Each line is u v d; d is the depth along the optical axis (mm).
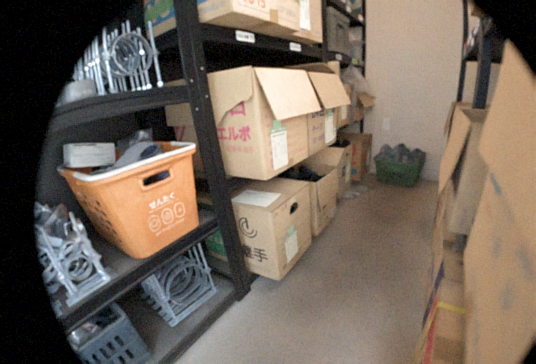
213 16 621
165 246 714
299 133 987
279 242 1002
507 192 206
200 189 926
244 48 1104
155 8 698
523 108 198
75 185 627
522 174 177
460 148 466
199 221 845
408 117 2145
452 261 663
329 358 821
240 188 1140
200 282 1091
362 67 2112
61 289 535
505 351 171
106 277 574
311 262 1302
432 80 1911
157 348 786
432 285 773
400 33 1863
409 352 812
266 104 764
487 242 313
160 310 945
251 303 1070
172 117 911
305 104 878
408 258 1281
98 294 536
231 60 1292
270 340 899
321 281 1170
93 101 456
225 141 852
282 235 1014
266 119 779
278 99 744
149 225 640
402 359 791
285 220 1013
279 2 737
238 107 758
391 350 827
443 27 1682
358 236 1499
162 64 945
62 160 692
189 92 669
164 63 952
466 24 1250
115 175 512
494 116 308
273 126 814
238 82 708
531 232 141
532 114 173
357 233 1530
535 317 138
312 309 1023
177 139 988
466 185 468
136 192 582
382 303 1026
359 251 1364
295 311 1019
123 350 661
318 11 1055
